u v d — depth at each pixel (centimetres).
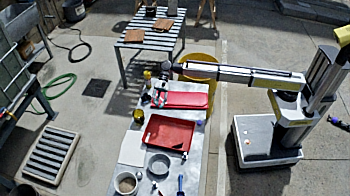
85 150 179.6
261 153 162.3
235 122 184.4
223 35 335.8
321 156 185.4
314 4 450.5
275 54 306.9
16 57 141.5
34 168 157.1
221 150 190.4
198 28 347.5
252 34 344.7
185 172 113.2
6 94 133.6
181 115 142.5
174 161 117.8
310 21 407.3
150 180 108.3
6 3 219.6
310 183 165.3
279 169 176.6
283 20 396.0
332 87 115.6
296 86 123.5
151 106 144.7
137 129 132.1
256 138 172.8
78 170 164.4
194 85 163.9
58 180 150.7
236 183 167.1
